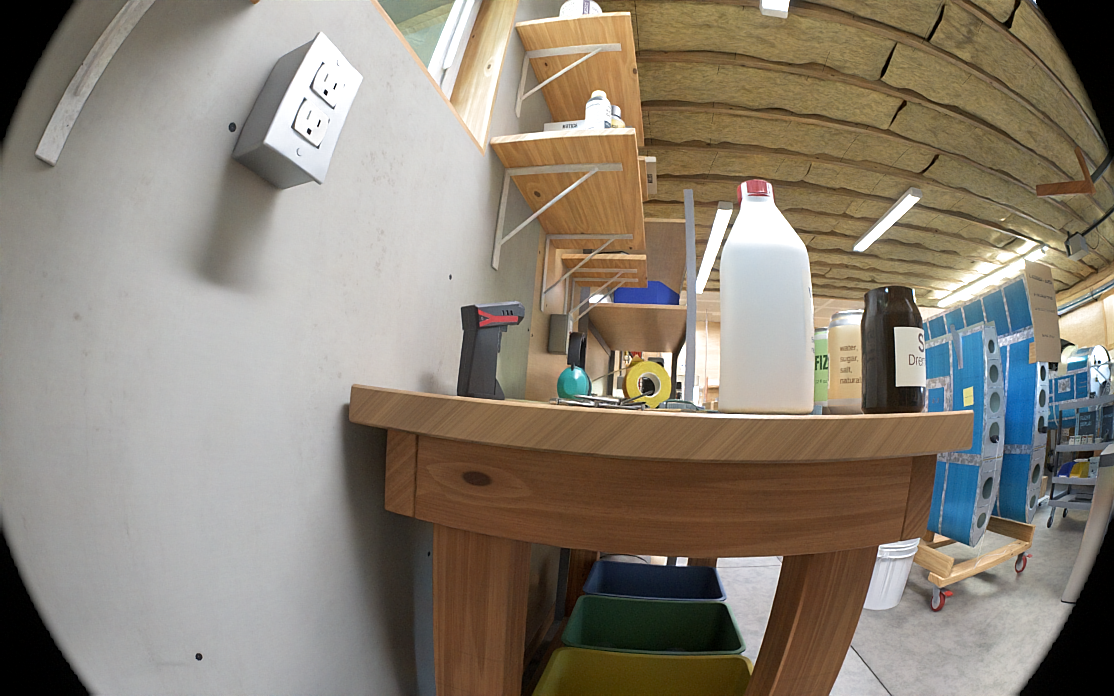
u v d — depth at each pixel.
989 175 1.502
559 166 0.759
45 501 0.064
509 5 0.754
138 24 0.089
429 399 0.355
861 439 0.266
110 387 0.136
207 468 0.214
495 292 0.781
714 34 1.417
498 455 0.363
